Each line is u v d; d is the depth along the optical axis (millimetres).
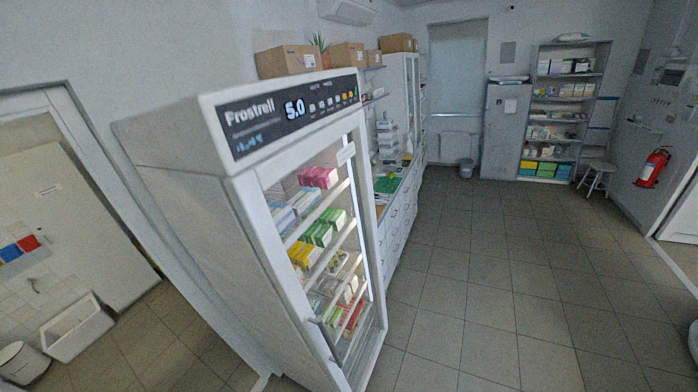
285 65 1020
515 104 2833
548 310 1608
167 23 706
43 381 1492
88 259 1814
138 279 2221
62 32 476
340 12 1493
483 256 2221
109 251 1968
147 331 1891
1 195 1295
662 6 1842
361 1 1630
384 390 1355
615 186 2562
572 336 1407
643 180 1951
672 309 1379
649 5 1977
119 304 2054
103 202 2171
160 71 717
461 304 1814
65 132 556
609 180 2532
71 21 487
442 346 1546
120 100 624
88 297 2014
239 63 1008
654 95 1987
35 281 1690
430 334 1641
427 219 2899
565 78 2695
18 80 421
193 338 1808
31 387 1448
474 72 3190
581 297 1633
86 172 2012
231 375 1522
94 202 1837
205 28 833
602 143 2728
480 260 2184
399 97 2362
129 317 2044
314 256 851
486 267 2096
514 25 2680
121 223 2345
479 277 2014
